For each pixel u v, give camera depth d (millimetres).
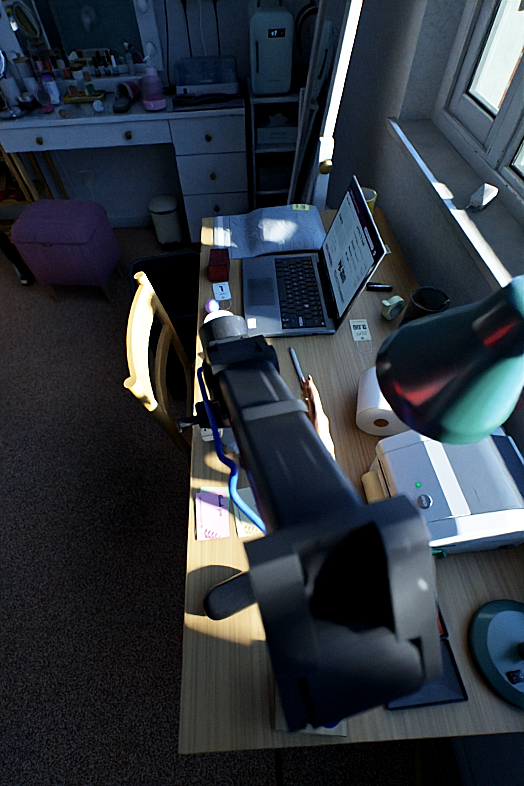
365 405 668
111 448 1567
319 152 1086
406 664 181
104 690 1102
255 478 214
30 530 1381
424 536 166
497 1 847
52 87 1763
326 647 183
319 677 177
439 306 771
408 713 483
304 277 976
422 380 284
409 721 478
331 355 838
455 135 999
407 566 167
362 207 800
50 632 1192
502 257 725
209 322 433
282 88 1700
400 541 165
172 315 1715
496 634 508
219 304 949
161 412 846
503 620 517
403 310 913
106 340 1933
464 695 488
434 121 1099
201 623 548
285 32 1546
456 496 508
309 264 1006
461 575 573
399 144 1061
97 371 1814
